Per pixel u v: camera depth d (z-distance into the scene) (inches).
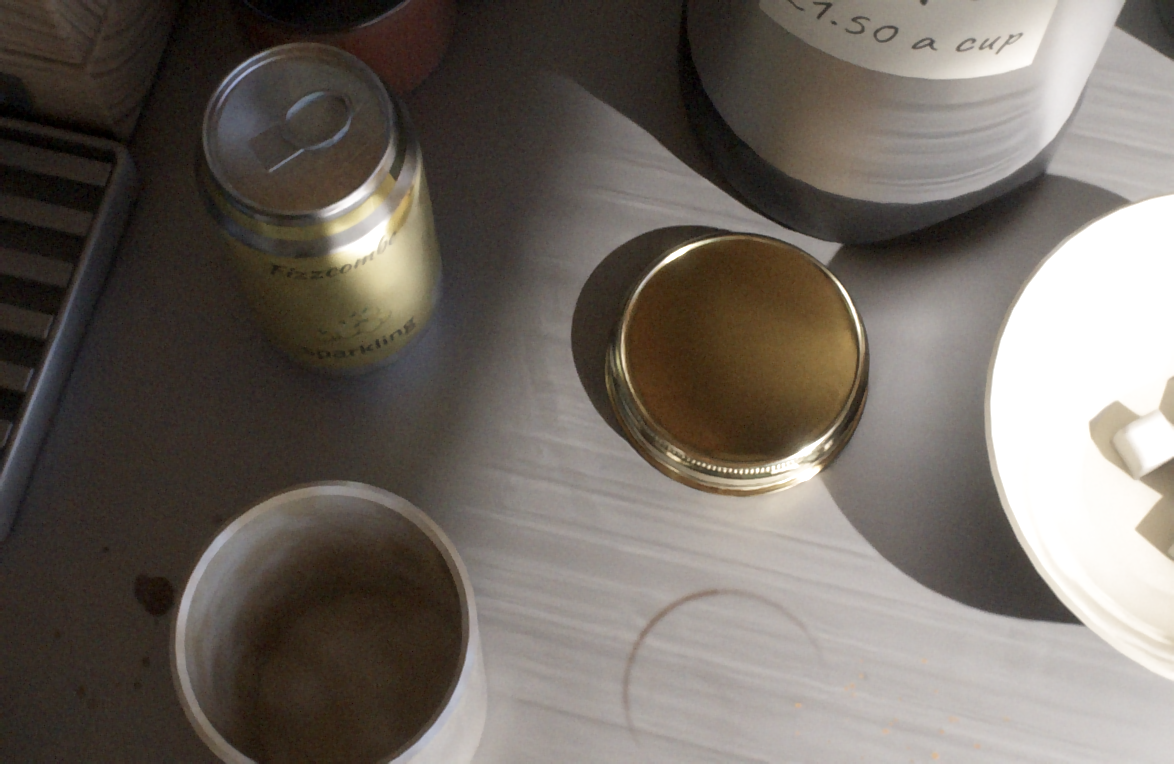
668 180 23.83
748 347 22.12
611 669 21.30
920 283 23.21
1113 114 24.15
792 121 21.21
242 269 20.04
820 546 21.86
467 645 17.62
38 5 20.82
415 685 21.01
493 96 24.35
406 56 23.56
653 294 22.41
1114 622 19.58
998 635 21.42
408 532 18.68
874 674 21.25
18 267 22.48
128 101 23.68
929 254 23.37
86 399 22.69
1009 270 23.27
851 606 21.57
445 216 23.65
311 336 21.11
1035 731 20.97
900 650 21.36
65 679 21.31
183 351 22.94
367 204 18.96
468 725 19.02
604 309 23.11
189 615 17.88
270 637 20.89
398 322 21.44
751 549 21.85
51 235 23.42
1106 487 21.83
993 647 21.36
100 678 21.31
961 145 20.90
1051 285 20.91
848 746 20.92
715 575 21.73
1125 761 20.83
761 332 22.20
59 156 23.09
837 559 21.80
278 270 19.44
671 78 24.43
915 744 20.93
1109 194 23.68
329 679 21.05
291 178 18.90
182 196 23.80
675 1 24.91
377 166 18.81
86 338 23.02
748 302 22.35
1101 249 21.15
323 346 21.37
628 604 21.60
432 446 22.41
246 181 18.89
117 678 21.31
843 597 21.61
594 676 21.27
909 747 20.91
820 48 19.52
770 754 20.90
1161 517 21.68
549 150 24.02
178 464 22.35
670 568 21.77
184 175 23.92
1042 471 21.25
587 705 21.14
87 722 21.11
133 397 22.70
